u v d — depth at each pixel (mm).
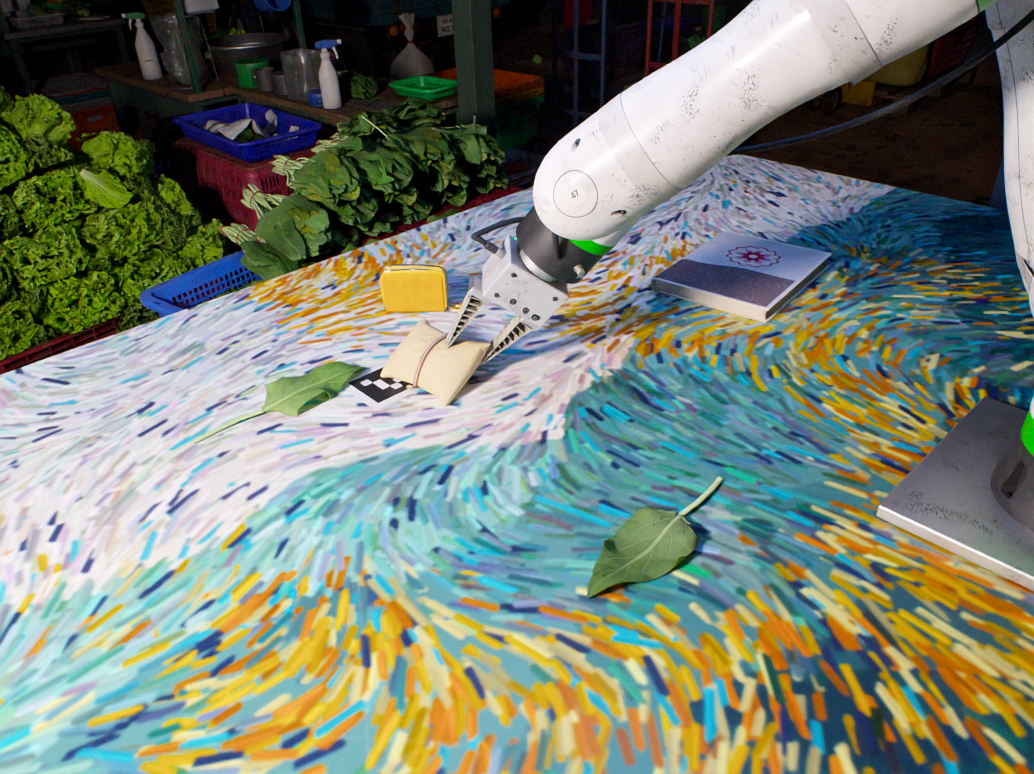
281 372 1112
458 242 1490
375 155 2056
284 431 991
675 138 681
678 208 1598
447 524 836
